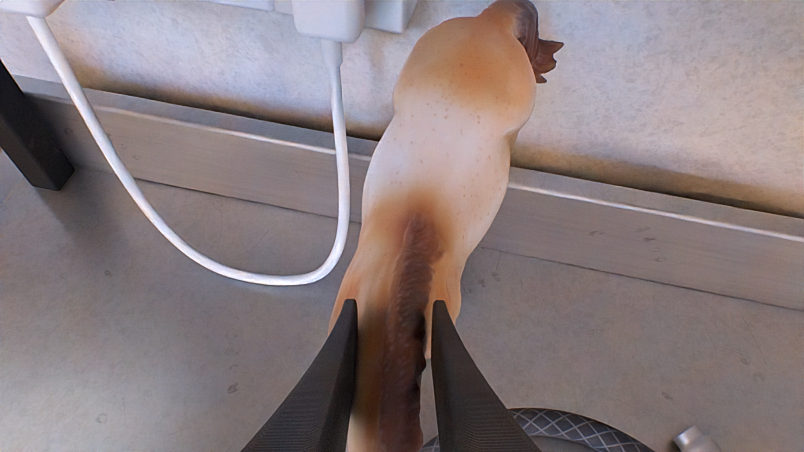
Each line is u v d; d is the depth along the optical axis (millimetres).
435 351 137
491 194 190
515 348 335
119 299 346
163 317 340
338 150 308
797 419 316
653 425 311
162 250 368
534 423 296
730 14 268
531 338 339
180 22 345
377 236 174
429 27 309
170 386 315
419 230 168
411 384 136
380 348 141
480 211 189
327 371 112
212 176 378
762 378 330
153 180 398
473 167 183
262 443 89
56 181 387
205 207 390
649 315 351
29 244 367
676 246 331
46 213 382
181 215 385
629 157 353
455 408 101
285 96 376
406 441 128
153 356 325
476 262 370
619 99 319
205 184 387
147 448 295
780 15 263
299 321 341
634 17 279
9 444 295
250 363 324
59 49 254
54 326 334
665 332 345
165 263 362
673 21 276
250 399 312
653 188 370
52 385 313
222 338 333
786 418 316
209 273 359
